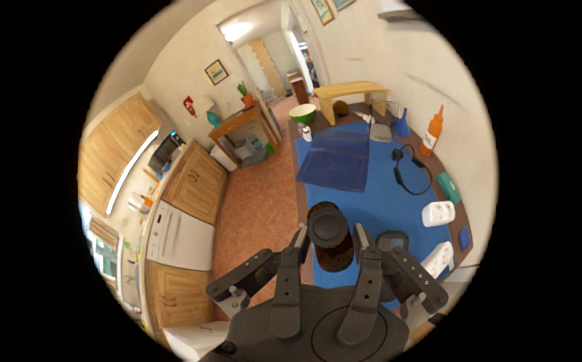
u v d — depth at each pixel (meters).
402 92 0.274
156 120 0.779
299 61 2.101
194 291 0.586
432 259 0.075
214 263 1.038
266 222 1.165
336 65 0.735
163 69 0.512
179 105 1.079
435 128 0.142
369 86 0.348
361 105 0.511
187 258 0.736
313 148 0.435
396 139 0.314
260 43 2.012
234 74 0.973
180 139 1.121
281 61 2.681
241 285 0.050
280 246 0.970
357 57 0.414
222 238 1.221
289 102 3.006
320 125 0.511
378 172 0.286
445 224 0.102
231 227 1.274
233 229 1.248
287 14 0.615
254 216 1.258
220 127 1.221
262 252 0.077
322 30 0.471
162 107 0.971
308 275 0.210
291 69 2.937
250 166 1.812
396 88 0.297
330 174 0.338
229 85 1.080
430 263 0.073
